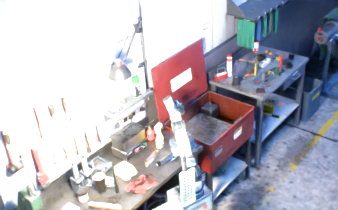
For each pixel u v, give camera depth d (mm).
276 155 5045
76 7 3121
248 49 5204
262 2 4840
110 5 3364
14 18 2773
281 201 4449
